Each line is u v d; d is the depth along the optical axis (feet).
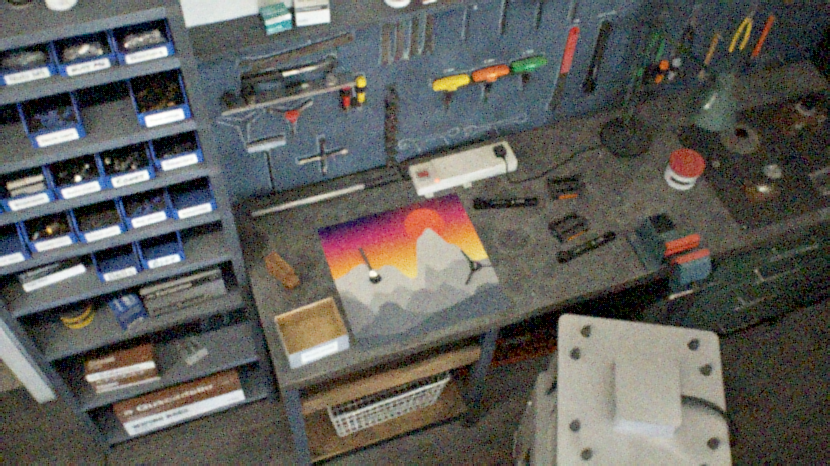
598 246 7.645
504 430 9.540
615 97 8.492
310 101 6.968
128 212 6.375
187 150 6.032
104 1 4.840
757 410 9.779
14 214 5.766
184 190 6.616
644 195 8.037
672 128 8.549
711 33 8.183
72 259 6.684
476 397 8.818
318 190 7.946
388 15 6.205
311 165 7.702
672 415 6.516
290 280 7.231
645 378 6.691
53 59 5.000
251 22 6.114
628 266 7.562
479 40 7.133
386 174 8.085
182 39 5.051
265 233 7.643
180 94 5.662
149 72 5.174
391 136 7.680
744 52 8.640
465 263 7.521
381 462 9.280
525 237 7.710
